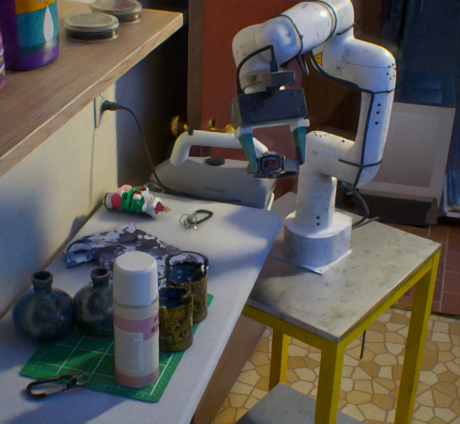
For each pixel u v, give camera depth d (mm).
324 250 1840
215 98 2021
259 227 1760
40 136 1018
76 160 1743
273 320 1729
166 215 1790
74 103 1098
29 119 1032
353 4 3803
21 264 1573
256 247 1689
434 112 3402
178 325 1358
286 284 1797
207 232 1734
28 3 1142
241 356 2702
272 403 2244
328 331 1656
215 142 1858
